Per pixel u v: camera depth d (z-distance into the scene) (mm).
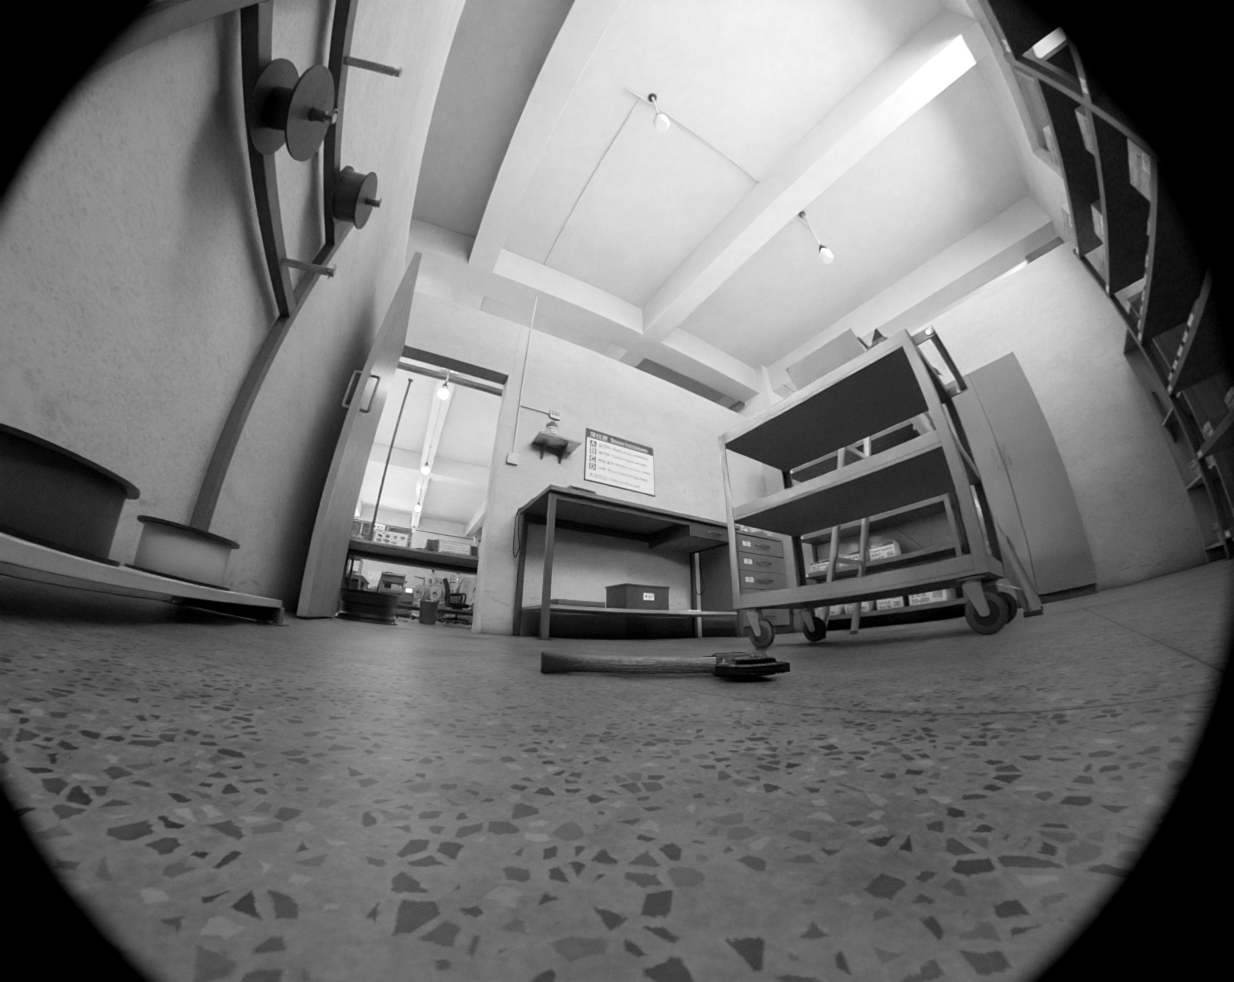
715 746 185
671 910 58
